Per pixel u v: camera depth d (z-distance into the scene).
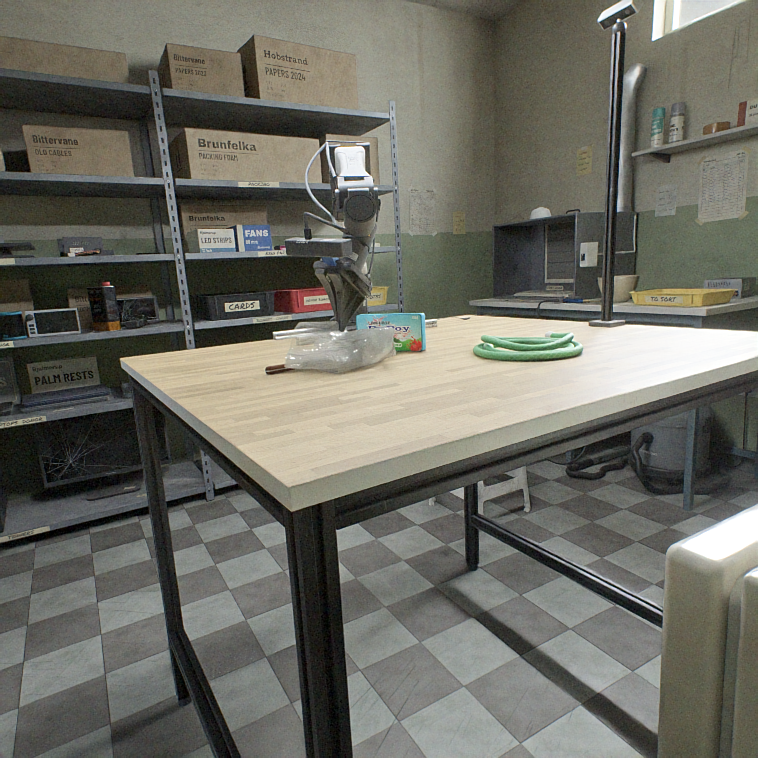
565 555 2.011
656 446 2.534
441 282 3.756
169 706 1.418
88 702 1.451
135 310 2.531
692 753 0.487
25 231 2.529
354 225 0.927
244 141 2.544
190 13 2.735
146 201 2.759
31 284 2.571
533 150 3.510
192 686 1.183
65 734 1.356
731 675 0.457
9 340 2.190
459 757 1.224
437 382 0.804
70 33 2.507
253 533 2.317
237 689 1.458
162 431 2.694
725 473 2.589
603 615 1.670
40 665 1.604
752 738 0.439
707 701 0.468
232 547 2.209
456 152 3.654
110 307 2.357
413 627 1.659
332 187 1.224
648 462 2.577
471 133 3.692
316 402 0.724
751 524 0.505
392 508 0.520
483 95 3.694
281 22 2.960
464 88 3.609
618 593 1.421
